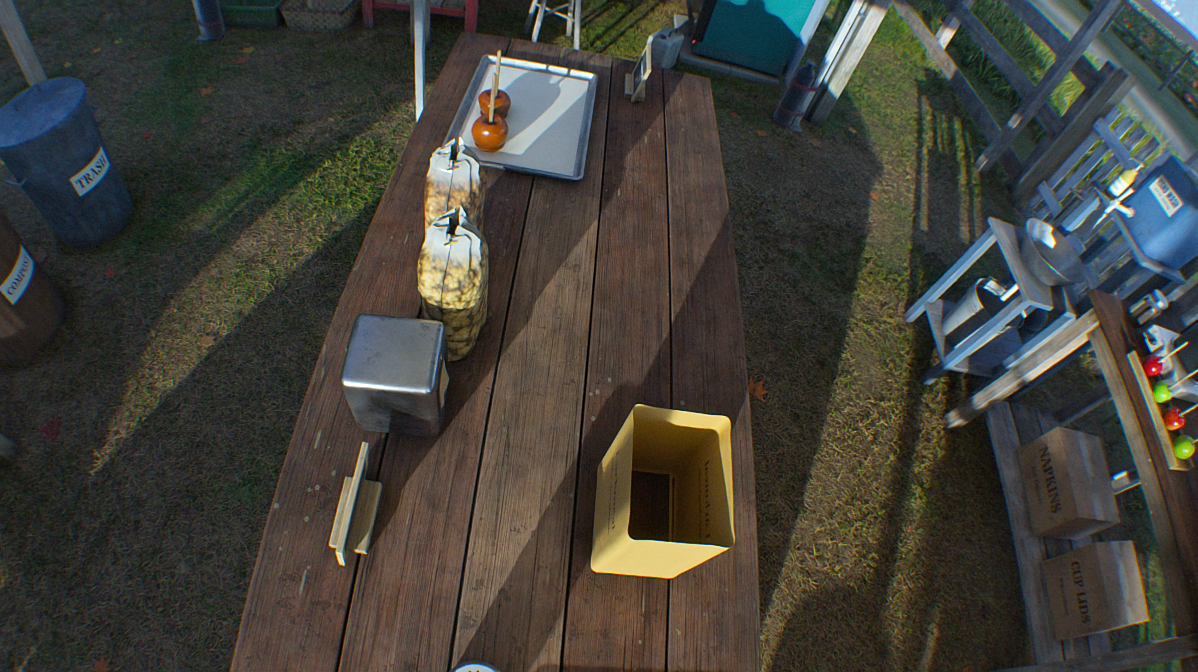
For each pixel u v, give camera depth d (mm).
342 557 611
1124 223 1511
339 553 588
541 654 661
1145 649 1024
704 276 1044
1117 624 1281
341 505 698
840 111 3328
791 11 2896
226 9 2656
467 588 690
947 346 2152
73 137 1494
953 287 2608
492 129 1070
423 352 688
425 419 728
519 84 1268
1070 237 2770
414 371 672
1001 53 3364
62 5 2797
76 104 1452
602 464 774
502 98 1141
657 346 941
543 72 1317
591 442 830
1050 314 2698
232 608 1347
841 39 2568
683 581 742
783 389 2075
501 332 902
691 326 976
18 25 1873
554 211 1065
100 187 1719
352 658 615
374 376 659
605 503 710
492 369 864
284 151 2267
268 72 2584
